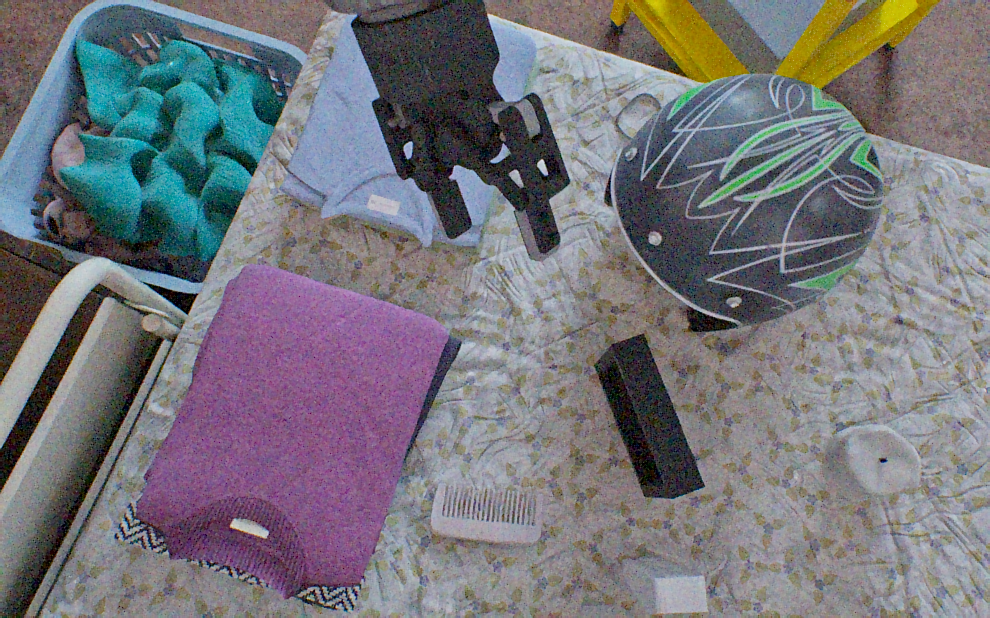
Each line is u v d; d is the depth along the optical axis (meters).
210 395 0.903
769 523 0.967
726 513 0.966
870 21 1.593
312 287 0.933
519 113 0.479
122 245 1.360
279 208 1.037
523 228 0.528
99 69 1.429
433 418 0.981
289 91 1.677
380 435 0.895
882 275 1.045
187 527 0.880
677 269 0.820
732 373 1.007
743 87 0.845
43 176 1.427
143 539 0.893
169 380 0.987
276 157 1.059
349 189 0.993
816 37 1.216
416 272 1.023
